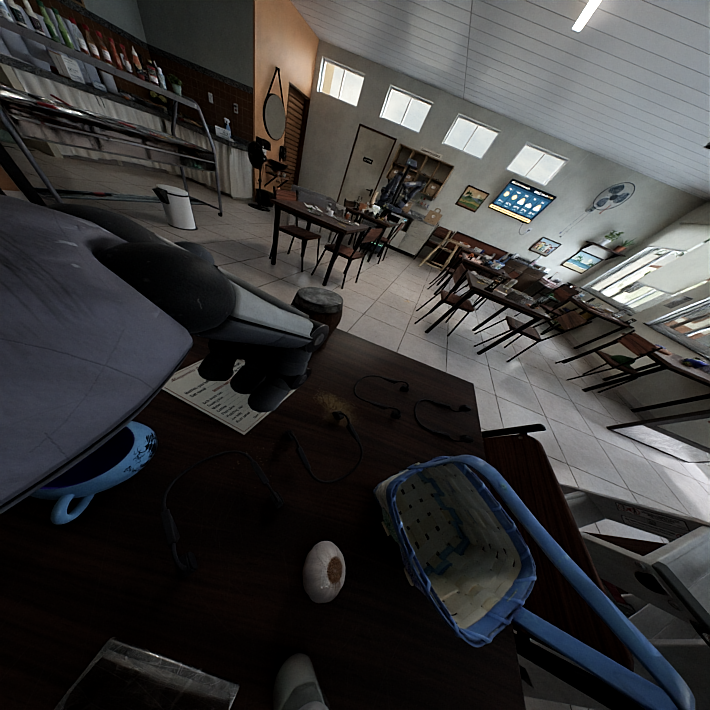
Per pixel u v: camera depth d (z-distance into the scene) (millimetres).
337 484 341
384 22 2546
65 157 2907
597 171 3572
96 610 198
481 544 300
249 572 244
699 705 334
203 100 3433
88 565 215
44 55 2500
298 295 447
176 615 209
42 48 2469
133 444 253
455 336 2521
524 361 2607
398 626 249
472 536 312
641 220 3825
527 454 472
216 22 2795
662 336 2804
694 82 1793
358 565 277
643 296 3427
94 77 2877
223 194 4066
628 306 3540
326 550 256
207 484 291
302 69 3541
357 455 387
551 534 358
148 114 3245
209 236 2458
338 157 4511
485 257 3360
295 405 423
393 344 1958
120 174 3089
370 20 2607
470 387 661
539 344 3275
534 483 425
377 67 3489
